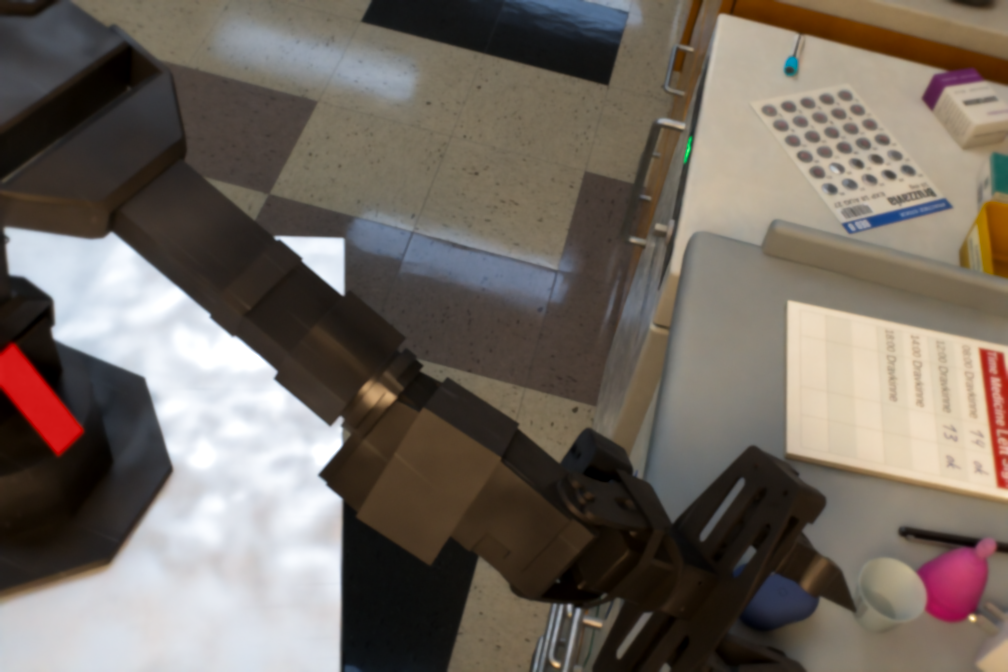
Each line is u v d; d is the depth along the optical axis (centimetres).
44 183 48.1
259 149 243.5
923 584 78.0
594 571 54.2
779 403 87.5
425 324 220.6
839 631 76.3
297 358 49.6
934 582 76.9
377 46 270.0
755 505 59.2
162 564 82.2
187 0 270.7
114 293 96.4
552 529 50.1
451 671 178.8
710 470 82.9
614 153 258.4
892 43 153.2
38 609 78.9
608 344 223.8
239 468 87.8
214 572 82.3
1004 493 84.3
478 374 215.0
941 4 150.3
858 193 133.2
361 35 271.6
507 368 216.8
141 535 83.3
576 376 217.9
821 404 87.0
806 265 97.1
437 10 281.7
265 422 90.7
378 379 49.8
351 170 243.5
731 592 56.5
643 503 54.5
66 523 82.1
